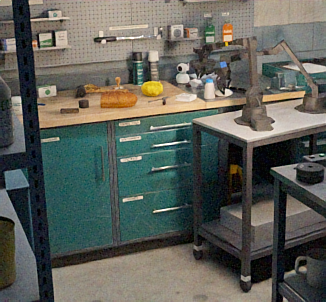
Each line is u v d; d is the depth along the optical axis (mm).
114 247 3933
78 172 3663
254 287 3567
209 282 3629
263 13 4511
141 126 3721
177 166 3824
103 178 3679
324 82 4182
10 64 3974
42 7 3948
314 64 4480
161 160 3826
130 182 3794
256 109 3480
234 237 3653
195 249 3865
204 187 3980
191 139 3857
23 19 1511
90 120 3561
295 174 2724
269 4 4508
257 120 3379
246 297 3470
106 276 3719
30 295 1752
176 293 3525
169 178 3878
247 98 3495
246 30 4472
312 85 3691
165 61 4353
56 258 3817
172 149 3839
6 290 1780
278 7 4539
